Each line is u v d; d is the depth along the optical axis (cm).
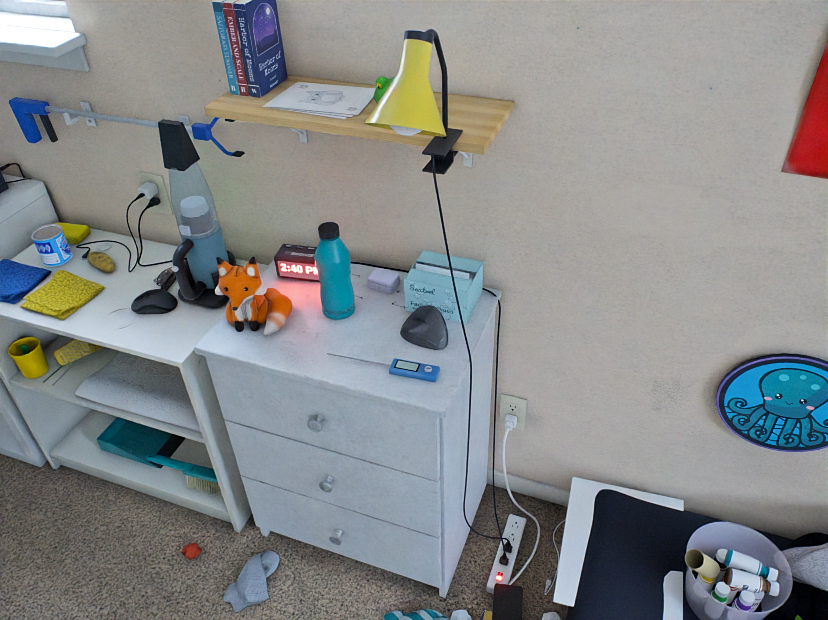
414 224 157.2
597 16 117.0
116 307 167.0
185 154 146.9
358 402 137.7
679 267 139.7
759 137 119.3
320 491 163.3
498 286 159.2
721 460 166.5
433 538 157.8
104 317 164.1
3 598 180.3
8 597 180.5
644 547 167.5
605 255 144.2
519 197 143.3
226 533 193.2
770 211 126.2
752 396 149.6
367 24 132.6
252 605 176.6
